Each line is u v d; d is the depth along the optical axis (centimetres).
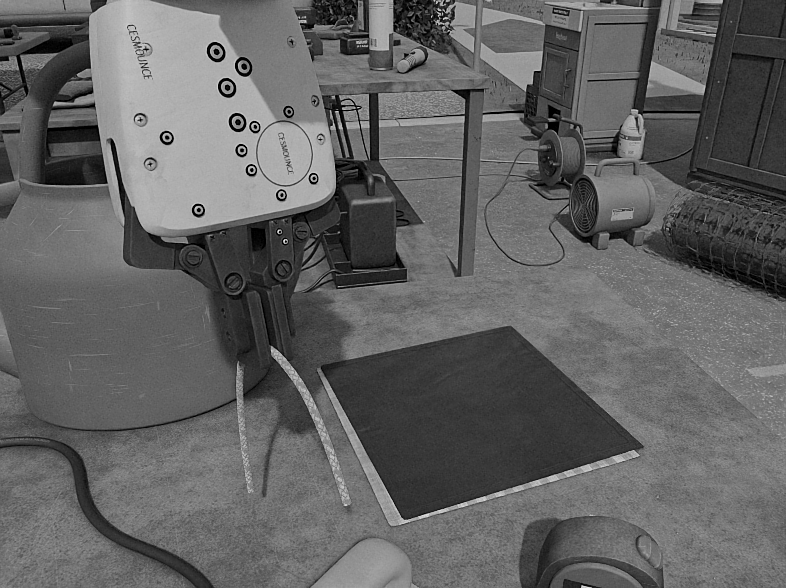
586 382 61.3
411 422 55.9
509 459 51.8
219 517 46.8
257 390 60.4
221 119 28.6
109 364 52.0
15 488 49.3
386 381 61.2
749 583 41.7
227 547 44.4
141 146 27.2
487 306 74.5
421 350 65.9
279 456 52.5
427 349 66.1
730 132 330.5
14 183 50.6
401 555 34.3
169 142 27.6
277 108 30.1
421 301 75.6
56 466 51.4
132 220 28.7
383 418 56.3
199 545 44.6
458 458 51.9
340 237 227.1
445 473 50.4
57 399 53.7
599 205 276.0
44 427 55.7
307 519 46.6
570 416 56.5
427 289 78.2
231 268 30.8
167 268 29.9
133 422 54.7
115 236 49.0
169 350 53.0
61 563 43.2
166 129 27.5
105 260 48.8
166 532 45.6
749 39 309.5
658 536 45.1
